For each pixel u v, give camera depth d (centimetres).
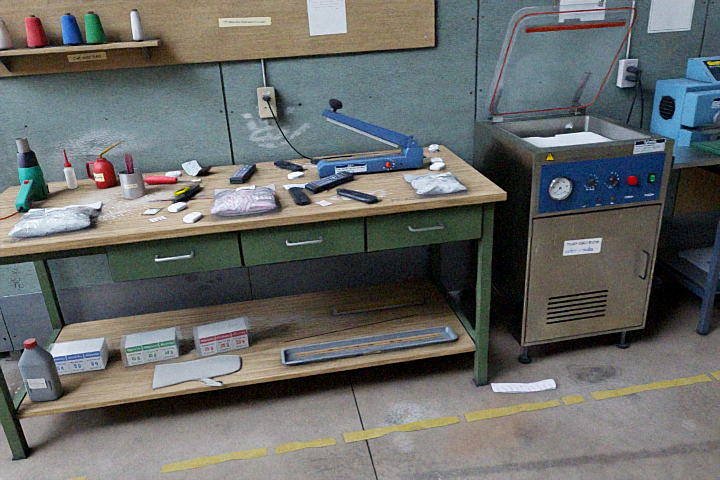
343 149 253.2
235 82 234.9
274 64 235.0
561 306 228.7
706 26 261.7
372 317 248.2
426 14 236.8
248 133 243.4
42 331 260.0
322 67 238.7
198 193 212.5
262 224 185.2
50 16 213.5
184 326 249.2
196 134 239.8
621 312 235.2
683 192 292.7
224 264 190.3
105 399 205.8
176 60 226.6
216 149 243.6
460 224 200.2
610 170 209.7
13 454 203.8
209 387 210.1
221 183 222.5
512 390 224.2
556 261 220.4
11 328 256.9
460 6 239.4
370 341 230.4
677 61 265.6
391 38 237.9
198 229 182.0
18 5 210.4
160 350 224.6
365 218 194.6
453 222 199.4
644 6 253.2
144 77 228.2
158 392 208.0
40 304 255.2
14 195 221.8
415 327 239.1
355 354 221.5
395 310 252.6
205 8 221.6
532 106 261.3
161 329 247.9
